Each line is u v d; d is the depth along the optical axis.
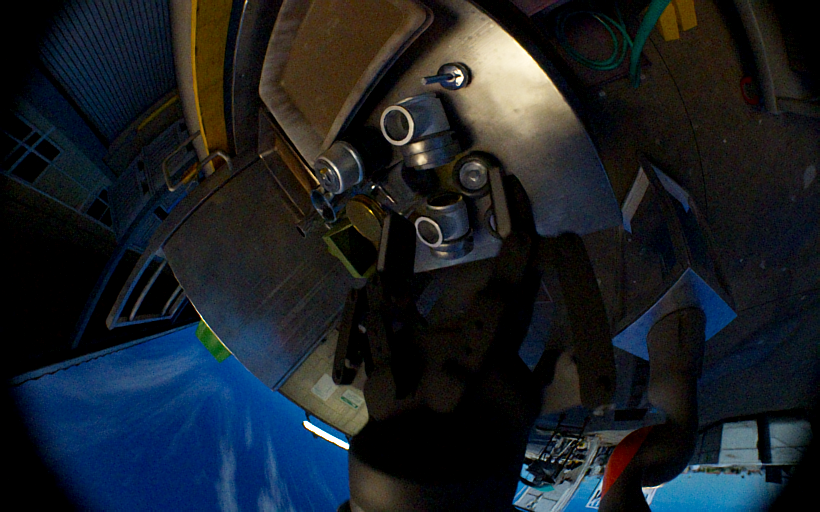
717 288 0.145
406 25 0.154
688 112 0.262
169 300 0.651
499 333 0.068
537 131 0.234
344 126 0.333
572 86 0.670
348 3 0.183
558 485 2.425
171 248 0.421
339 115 0.299
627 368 1.436
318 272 0.739
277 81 0.372
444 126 0.265
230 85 0.348
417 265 0.609
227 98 0.383
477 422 0.059
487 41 0.182
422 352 0.086
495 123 0.261
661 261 0.638
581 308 0.055
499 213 0.090
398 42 0.176
